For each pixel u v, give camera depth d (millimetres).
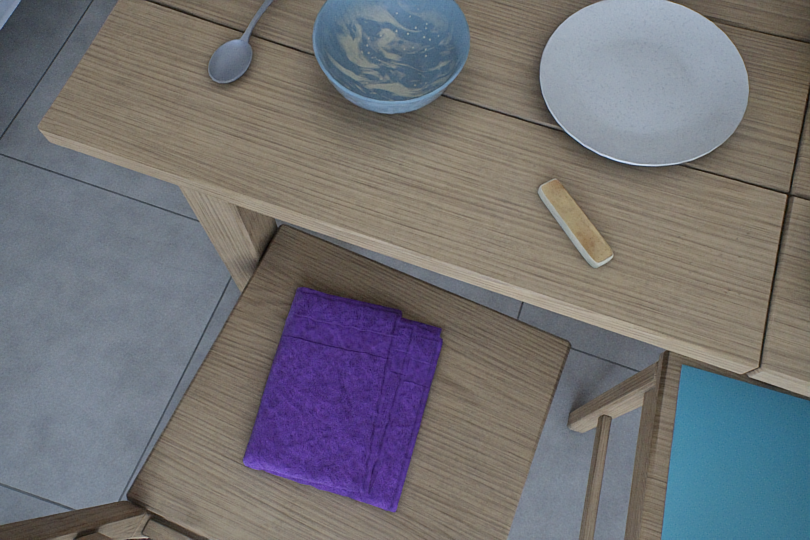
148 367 1335
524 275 612
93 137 659
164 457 829
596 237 614
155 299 1387
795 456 841
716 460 837
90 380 1325
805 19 720
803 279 615
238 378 866
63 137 661
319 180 646
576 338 1369
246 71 691
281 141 661
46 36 1622
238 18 715
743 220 636
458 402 858
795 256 623
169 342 1354
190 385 864
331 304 887
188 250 1428
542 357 881
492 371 873
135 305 1382
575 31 697
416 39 689
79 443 1282
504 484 823
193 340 1356
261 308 901
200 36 705
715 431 850
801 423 856
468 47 631
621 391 1023
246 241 868
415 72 686
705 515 814
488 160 657
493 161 656
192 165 649
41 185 1479
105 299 1386
